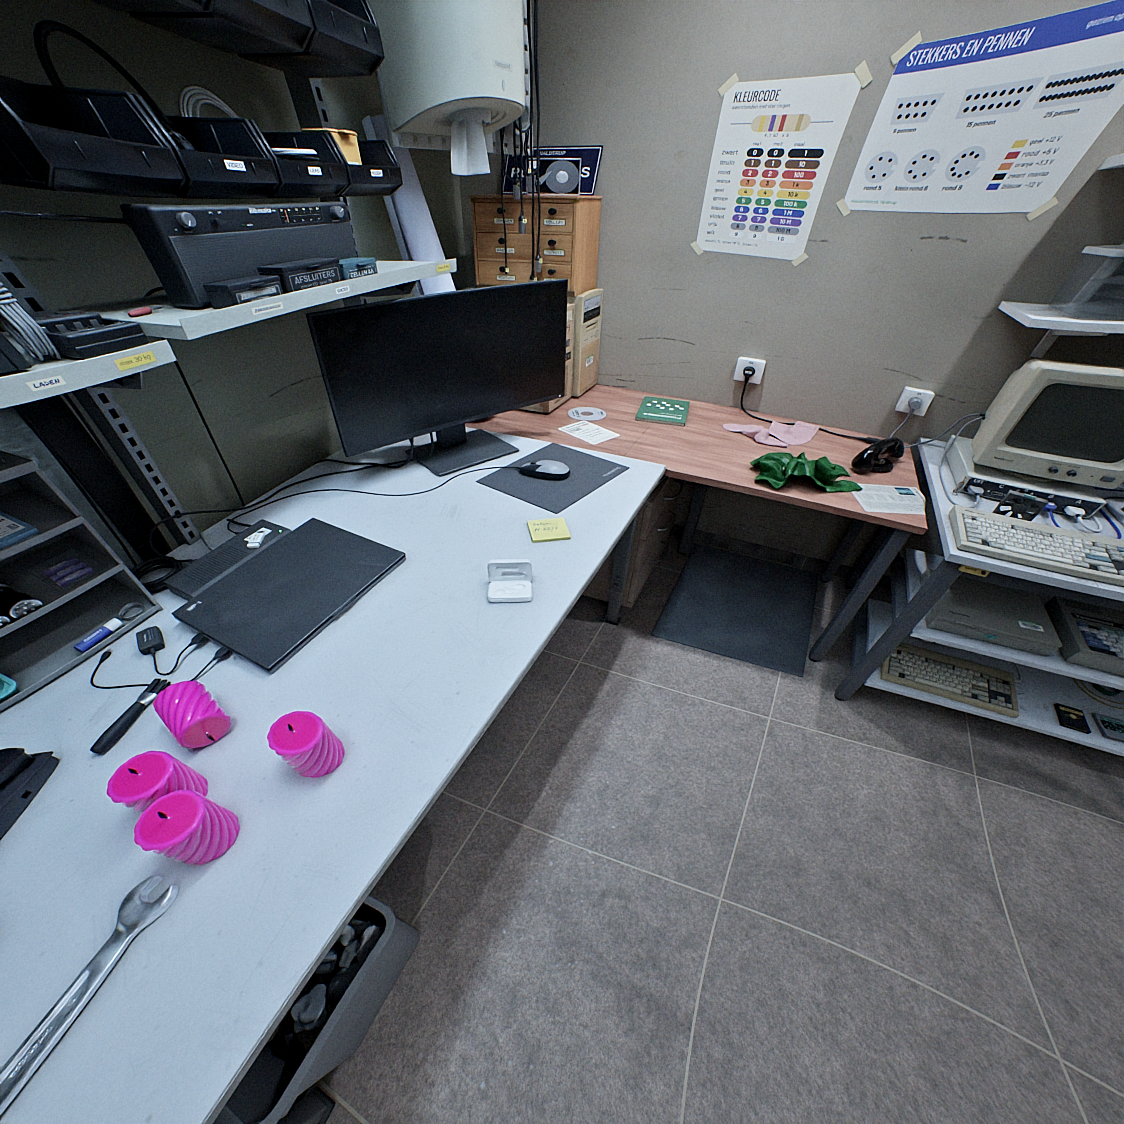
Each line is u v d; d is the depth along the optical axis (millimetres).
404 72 882
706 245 1369
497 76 872
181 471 1065
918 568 1420
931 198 1107
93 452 845
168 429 1003
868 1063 860
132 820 568
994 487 1174
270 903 503
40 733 658
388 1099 816
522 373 1262
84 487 858
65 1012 436
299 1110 753
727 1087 831
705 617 1804
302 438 1359
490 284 1512
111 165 555
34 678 717
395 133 988
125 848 543
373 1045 860
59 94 605
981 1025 905
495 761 1354
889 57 1000
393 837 570
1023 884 1083
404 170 1154
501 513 1129
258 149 691
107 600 842
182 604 880
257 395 1176
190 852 501
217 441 1123
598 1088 825
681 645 1705
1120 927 1034
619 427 1537
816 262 1291
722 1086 831
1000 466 1152
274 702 721
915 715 1460
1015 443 1114
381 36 873
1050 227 1070
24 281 653
